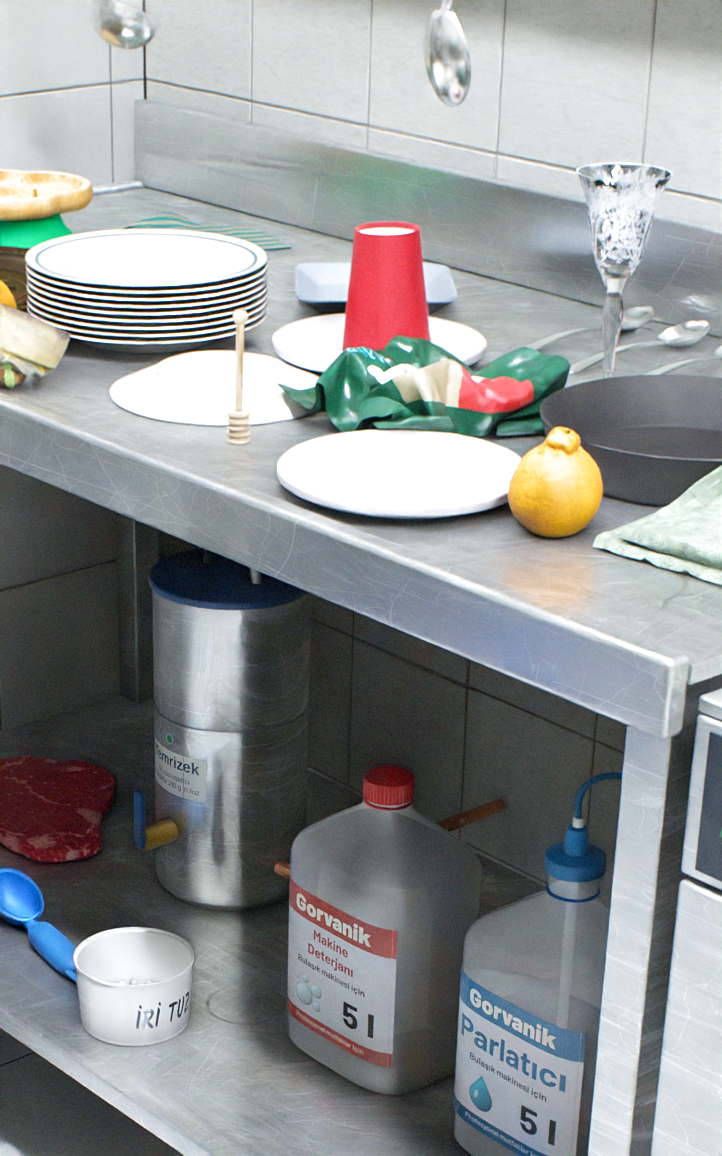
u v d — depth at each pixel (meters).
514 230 2.480
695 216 2.327
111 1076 2.361
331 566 1.800
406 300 2.175
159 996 2.385
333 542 1.790
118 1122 2.700
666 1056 1.710
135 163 2.927
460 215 2.532
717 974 1.646
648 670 1.581
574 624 1.625
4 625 3.080
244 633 2.502
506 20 2.436
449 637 1.723
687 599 1.688
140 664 3.162
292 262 2.584
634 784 1.666
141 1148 2.654
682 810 1.668
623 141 2.367
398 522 1.830
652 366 2.227
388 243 2.154
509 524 1.828
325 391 2.008
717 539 1.750
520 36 2.428
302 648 2.559
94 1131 2.684
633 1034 1.744
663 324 2.363
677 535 1.754
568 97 2.404
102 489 2.000
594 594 1.696
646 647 1.586
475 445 1.955
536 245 2.462
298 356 2.178
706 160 2.297
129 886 2.719
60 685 3.179
